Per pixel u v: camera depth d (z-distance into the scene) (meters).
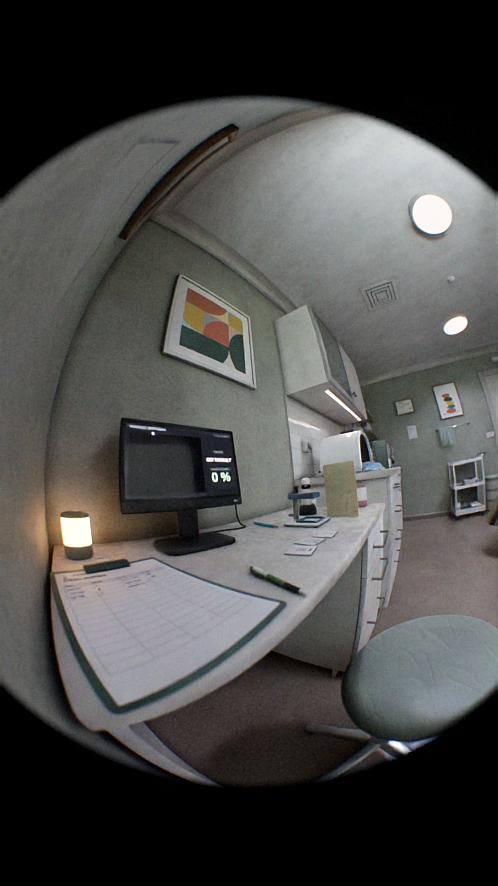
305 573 0.293
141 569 0.305
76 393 0.458
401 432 2.868
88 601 0.162
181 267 0.837
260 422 1.096
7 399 0.087
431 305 1.419
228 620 0.173
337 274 1.329
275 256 1.193
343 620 0.506
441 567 1.018
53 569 0.218
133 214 0.221
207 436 0.652
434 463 2.453
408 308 1.568
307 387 1.262
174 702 0.060
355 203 0.625
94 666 0.064
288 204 0.729
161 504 0.491
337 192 0.571
